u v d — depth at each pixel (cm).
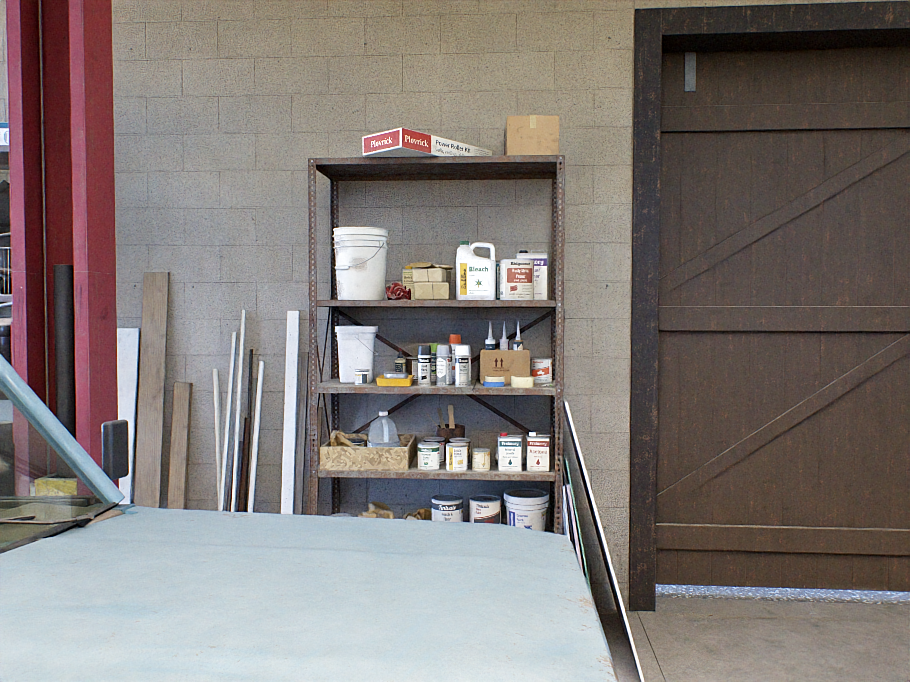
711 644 360.2
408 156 353.8
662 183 423.5
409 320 404.9
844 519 422.6
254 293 410.5
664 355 426.6
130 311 415.8
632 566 399.6
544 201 397.6
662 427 428.1
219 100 408.4
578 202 396.4
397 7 399.6
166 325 409.9
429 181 401.6
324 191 405.8
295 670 104.4
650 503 397.8
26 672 102.7
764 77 417.6
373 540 182.4
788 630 376.6
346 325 407.4
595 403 399.3
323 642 112.5
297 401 410.8
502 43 396.4
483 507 383.8
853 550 419.2
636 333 395.3
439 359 362.0
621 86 392.7
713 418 426.0
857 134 415.1
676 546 426.1
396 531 194.3
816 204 415.7
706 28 387.5
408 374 391.6
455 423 405.0
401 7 399.5
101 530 184.9
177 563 152.1
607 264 396.4
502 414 400.9
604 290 396.9
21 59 281.3
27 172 292.3
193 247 412.1
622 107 393.1
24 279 283.8
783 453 423.8
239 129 408.0
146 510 215.6
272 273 409.4
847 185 414.1
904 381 417.8
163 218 412.7
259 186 408.3
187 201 411.4
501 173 394.1
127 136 412.6
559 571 160.3
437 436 390.7
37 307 298.6
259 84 406.4
